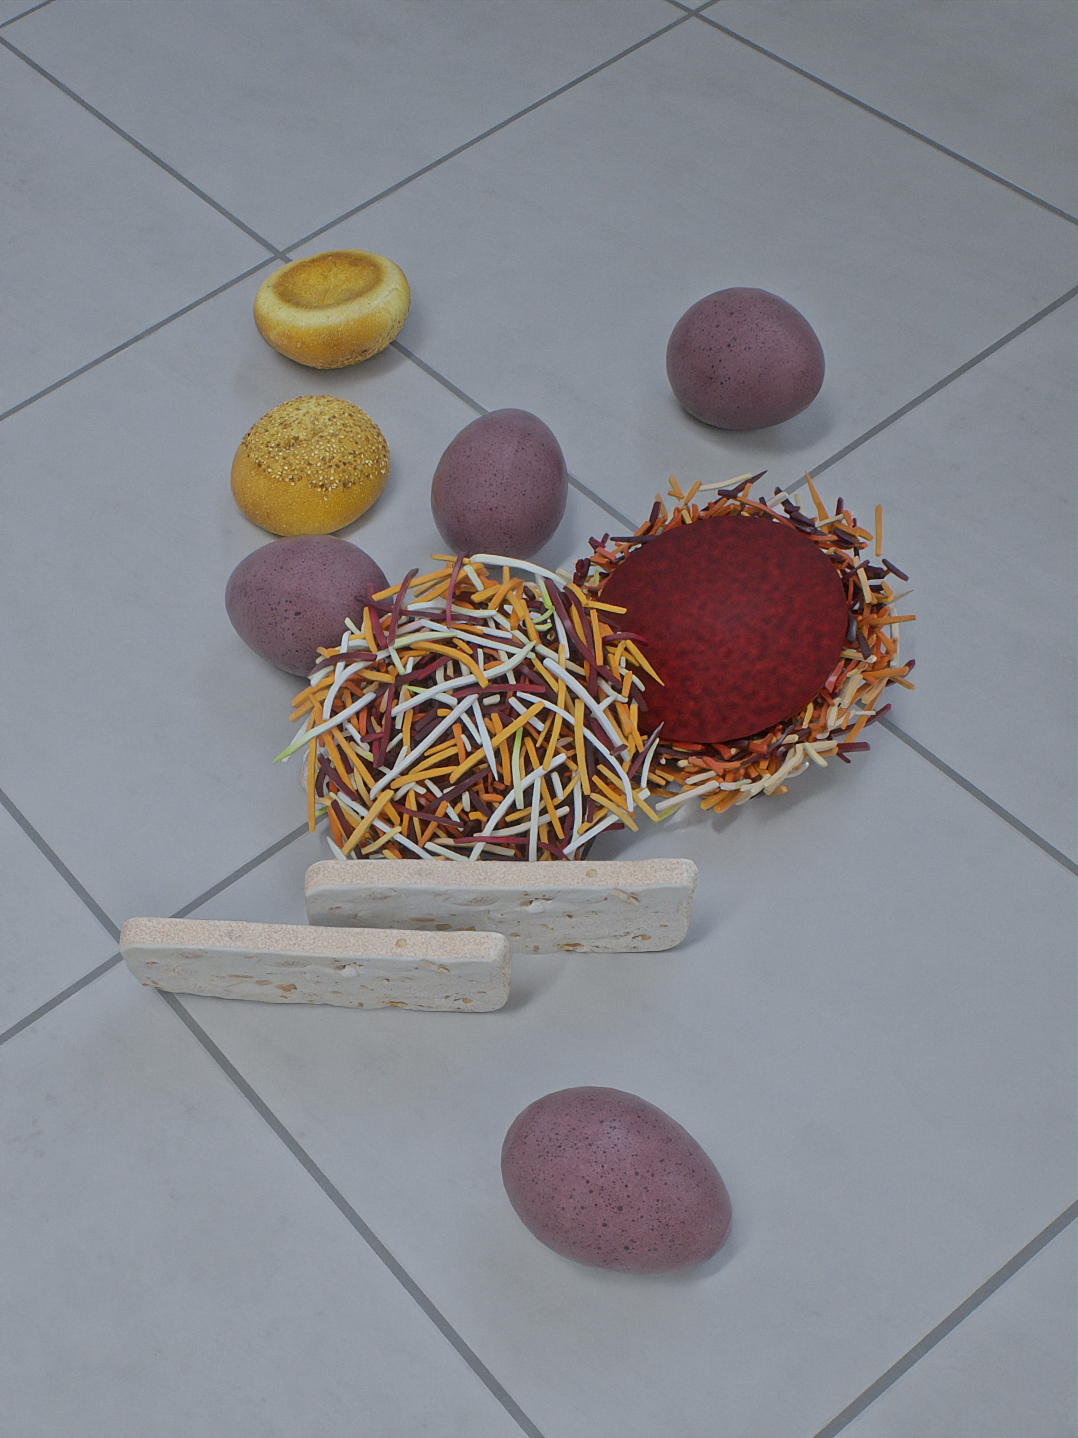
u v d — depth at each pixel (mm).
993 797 579
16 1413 501
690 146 787
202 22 886
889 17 823
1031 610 620
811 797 587
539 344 725
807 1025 540
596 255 752
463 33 855
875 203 751
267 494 661
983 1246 496
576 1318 498
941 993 541
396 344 735
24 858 609
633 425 693
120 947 527
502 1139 531
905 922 556
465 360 725
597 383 709
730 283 733
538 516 618
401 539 673
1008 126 769
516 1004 556
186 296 768
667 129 795
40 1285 522
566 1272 506
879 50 810
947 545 641
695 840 582
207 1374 501
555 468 621
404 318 709
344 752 575
